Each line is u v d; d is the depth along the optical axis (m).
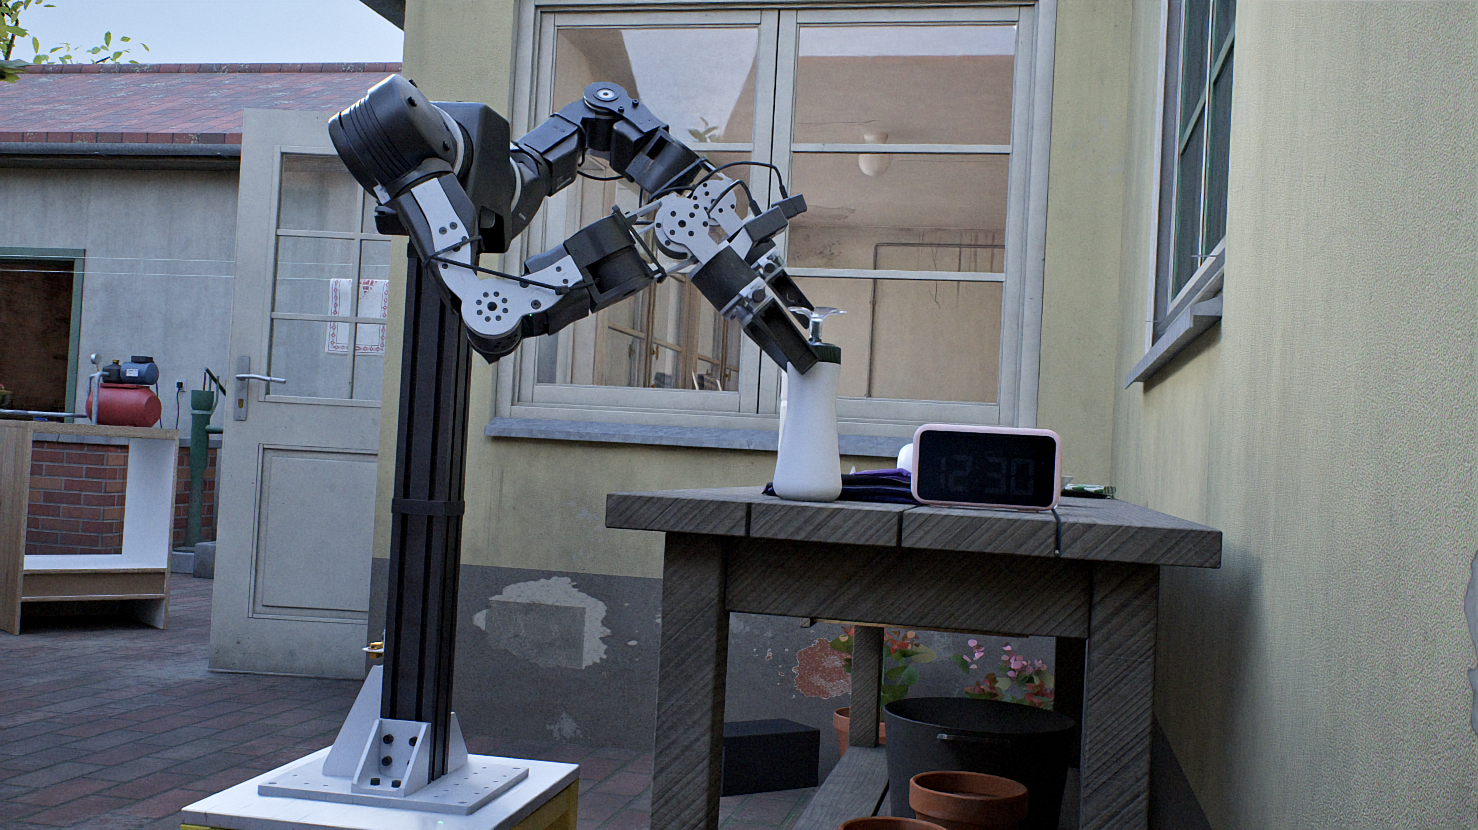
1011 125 4.051
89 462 8.131
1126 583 1.339
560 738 4.176
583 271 1.436
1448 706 0.682
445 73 4.331
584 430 4.171
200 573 8.224
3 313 13.555
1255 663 1.263
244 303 5.086
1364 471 0.880
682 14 4.260
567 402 4.290
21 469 5.723
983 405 4.038
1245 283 1.442
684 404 4.214
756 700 4.059
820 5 4.157
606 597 4.163
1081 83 3.935
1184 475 1.941
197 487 8.561
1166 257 2.785
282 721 4.261
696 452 4.123
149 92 11.176
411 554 1.582
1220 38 2.171
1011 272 4.029
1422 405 0.755
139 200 9.823
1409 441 0.778
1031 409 3.969
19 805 3.177
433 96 4.337
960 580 1.391
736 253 1.476
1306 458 1.071
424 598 1.586
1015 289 4.025
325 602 5.048
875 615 1.407
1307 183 1.123
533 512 4.220
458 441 1.611
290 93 10.869
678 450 4.135
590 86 1.887
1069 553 1.303
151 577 6.025
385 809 1.494
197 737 3.977
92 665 5.062
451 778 1.605
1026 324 3.981
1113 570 1.342
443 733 1.609
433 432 1.590
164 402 9.724
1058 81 3.948
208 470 9.095
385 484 4.322
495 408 4.300
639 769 3.878
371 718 1.583
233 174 9.680
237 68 12.060
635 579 4.147
